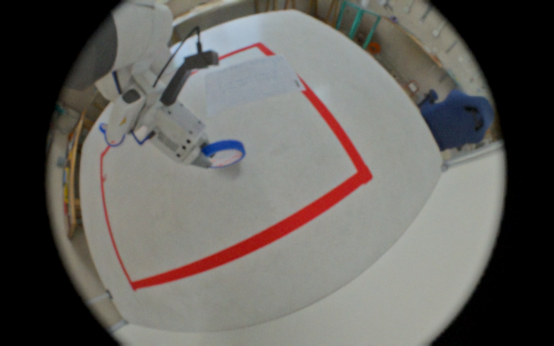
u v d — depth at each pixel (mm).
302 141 329
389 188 306
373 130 337
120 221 285
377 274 224
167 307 233
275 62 384
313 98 353
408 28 655
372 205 299
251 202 303
